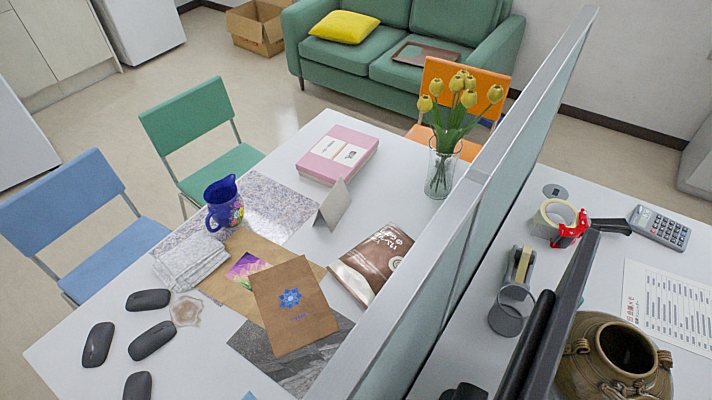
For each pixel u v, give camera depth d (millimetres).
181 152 2513
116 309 994
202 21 3898
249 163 1772
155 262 1090
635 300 953
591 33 2302
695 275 997
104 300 1012
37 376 1570
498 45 2145
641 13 2108
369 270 1000
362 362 396
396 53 2400
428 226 513
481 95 1691
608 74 2384
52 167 2399
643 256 1041
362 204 1220
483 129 2600
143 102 2923
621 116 2489
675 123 2337
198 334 944
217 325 959
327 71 2634
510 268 986
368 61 2416
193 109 1624
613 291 973
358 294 985
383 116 2725
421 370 947
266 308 982
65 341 939
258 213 1202
